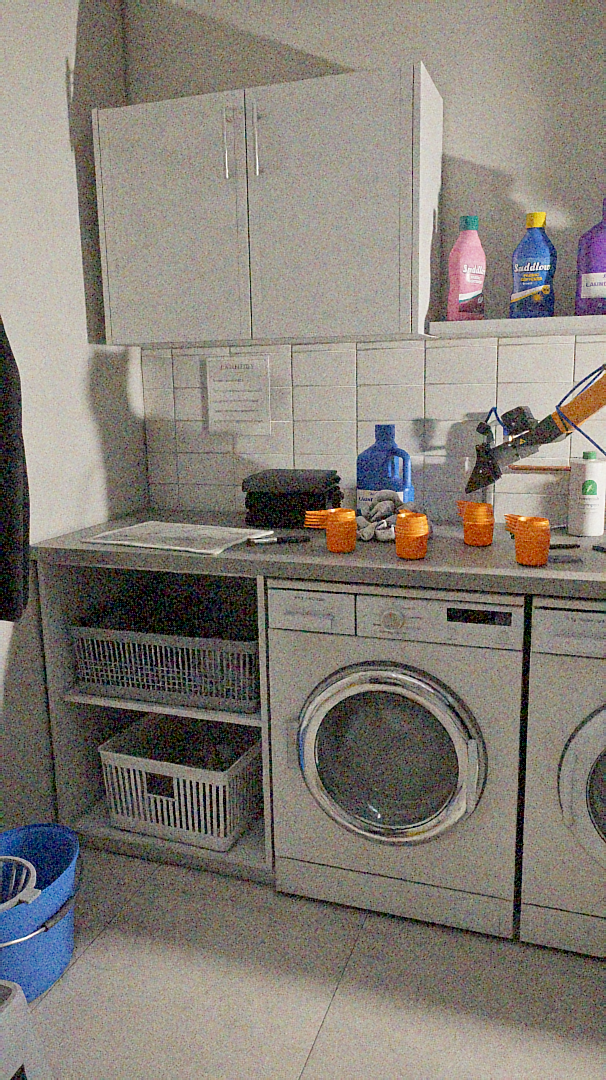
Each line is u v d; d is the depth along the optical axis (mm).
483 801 1830
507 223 2150
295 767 1943
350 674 1841
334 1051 1591
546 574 1686
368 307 2016
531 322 1951
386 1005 1705
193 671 2073
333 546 1925
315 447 2443
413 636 1806
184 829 2160
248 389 2473
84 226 2264
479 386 2249
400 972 1798
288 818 2012
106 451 2420
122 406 2492
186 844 2174
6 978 1676
